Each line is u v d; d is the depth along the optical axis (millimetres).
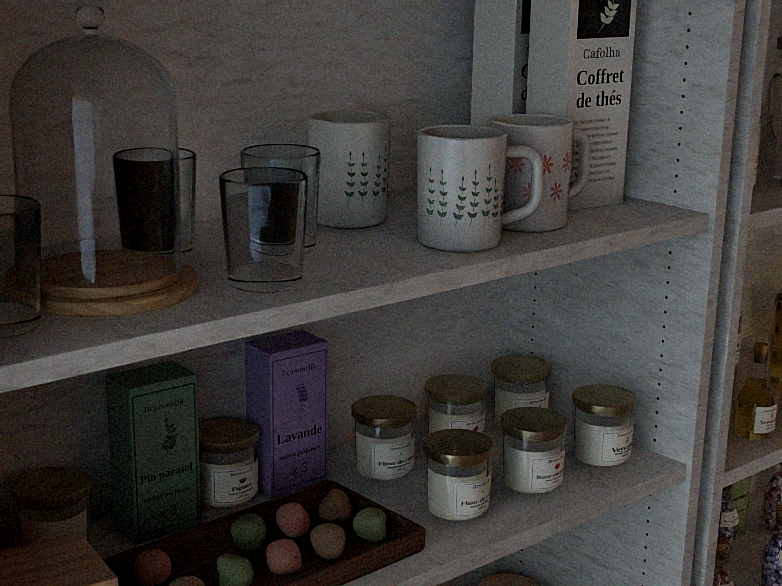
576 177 1239
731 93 1213
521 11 1237
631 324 1349
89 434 1156
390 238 1126
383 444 1238
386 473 1248
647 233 1188
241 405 1263
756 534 1824
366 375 1364
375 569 1091
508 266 1073
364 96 1274
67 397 1132
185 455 1143
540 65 1231
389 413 1243
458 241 1075
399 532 1148
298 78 1216
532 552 1532
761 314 1852
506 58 1253
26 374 802
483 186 1064
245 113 1185
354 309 970
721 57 1205
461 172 1056
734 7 1185
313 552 1113
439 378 1341
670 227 1209
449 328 1431
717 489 1363
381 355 1372
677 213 1245
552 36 1210
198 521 1170
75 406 1139
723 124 1217
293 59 1207
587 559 1462
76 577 917
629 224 1195
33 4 1028
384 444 1238
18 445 1111
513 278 1475
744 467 1400
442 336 1427
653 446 1355
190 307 916
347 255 1067
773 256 1837
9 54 1024
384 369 1380
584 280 1390
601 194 1265
